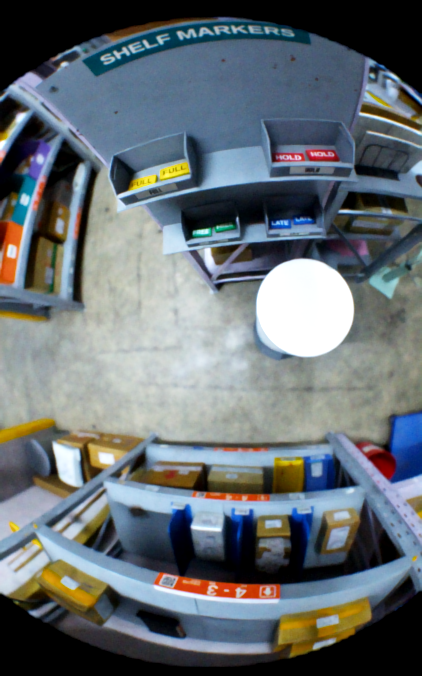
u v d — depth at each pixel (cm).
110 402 163.6
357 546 73.4
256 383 140.9
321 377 132.1
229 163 33.5
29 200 107.4
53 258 144.5
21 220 105.1
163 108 22.8
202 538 68.2
